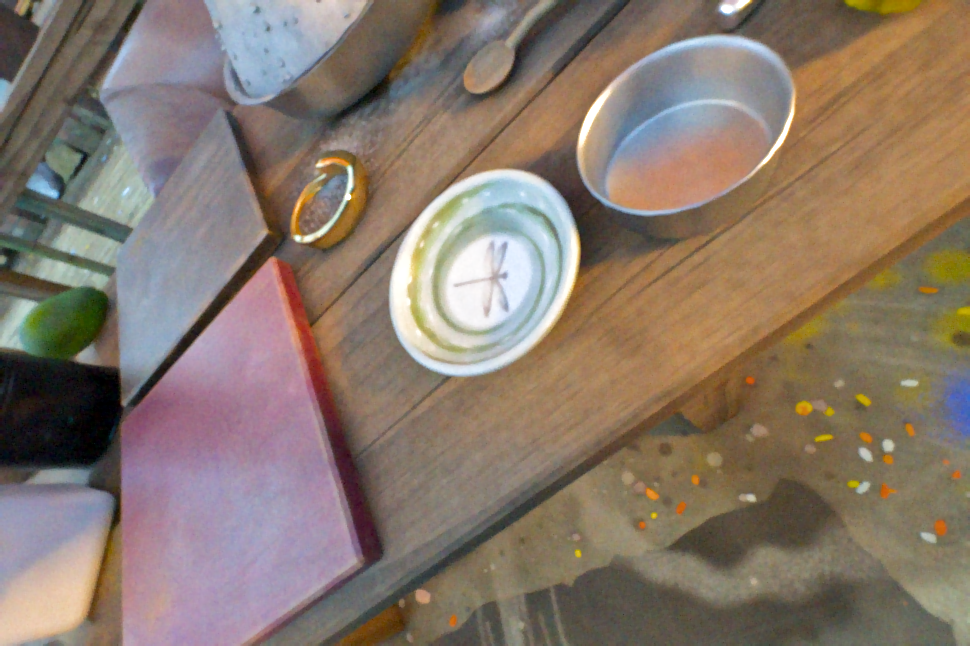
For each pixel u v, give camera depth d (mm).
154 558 270
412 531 193
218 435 267
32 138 1217
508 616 897
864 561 643
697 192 161
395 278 208
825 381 724
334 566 191
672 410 171
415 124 268
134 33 953
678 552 768
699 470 787
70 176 4023
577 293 180
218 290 320
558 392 173
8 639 283
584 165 161
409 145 266
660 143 174
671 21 190
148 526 284
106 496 336
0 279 1479
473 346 188
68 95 1185
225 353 288
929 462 636
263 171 363
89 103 4043
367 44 253
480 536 188
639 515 820
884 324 702
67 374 368
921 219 128
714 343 148
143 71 961
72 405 360
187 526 260
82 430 365
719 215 145
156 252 401
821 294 137
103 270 2214
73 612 310
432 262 214
